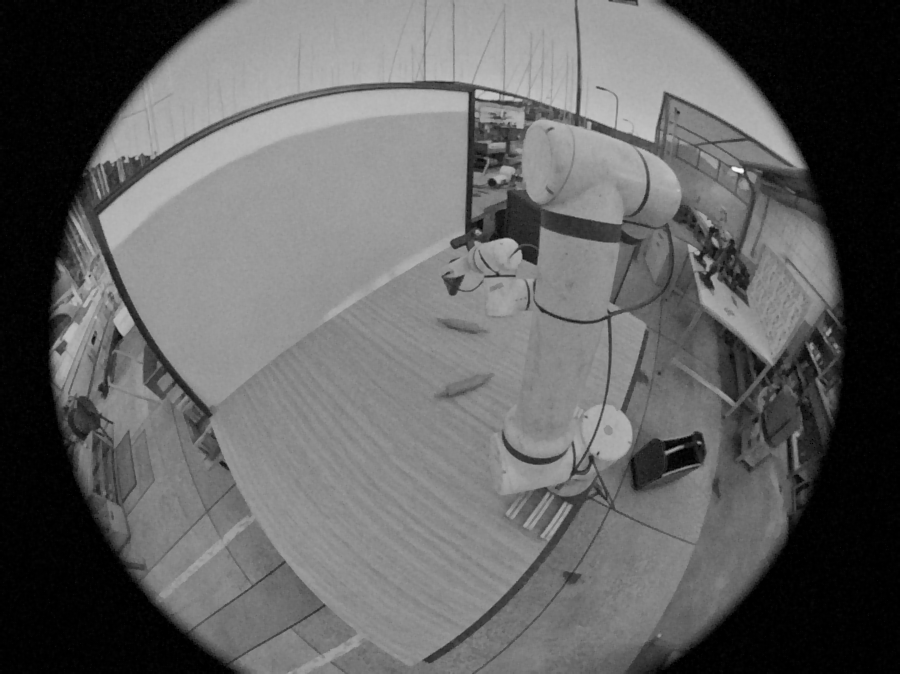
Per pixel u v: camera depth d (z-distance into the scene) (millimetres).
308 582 498
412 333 1239
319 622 714
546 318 380
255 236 800
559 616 780
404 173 1194
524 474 528
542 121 243
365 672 456
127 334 2293
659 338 2261
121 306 2291
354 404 986
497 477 586
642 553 959
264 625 541
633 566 910
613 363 1111
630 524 1142
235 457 772
